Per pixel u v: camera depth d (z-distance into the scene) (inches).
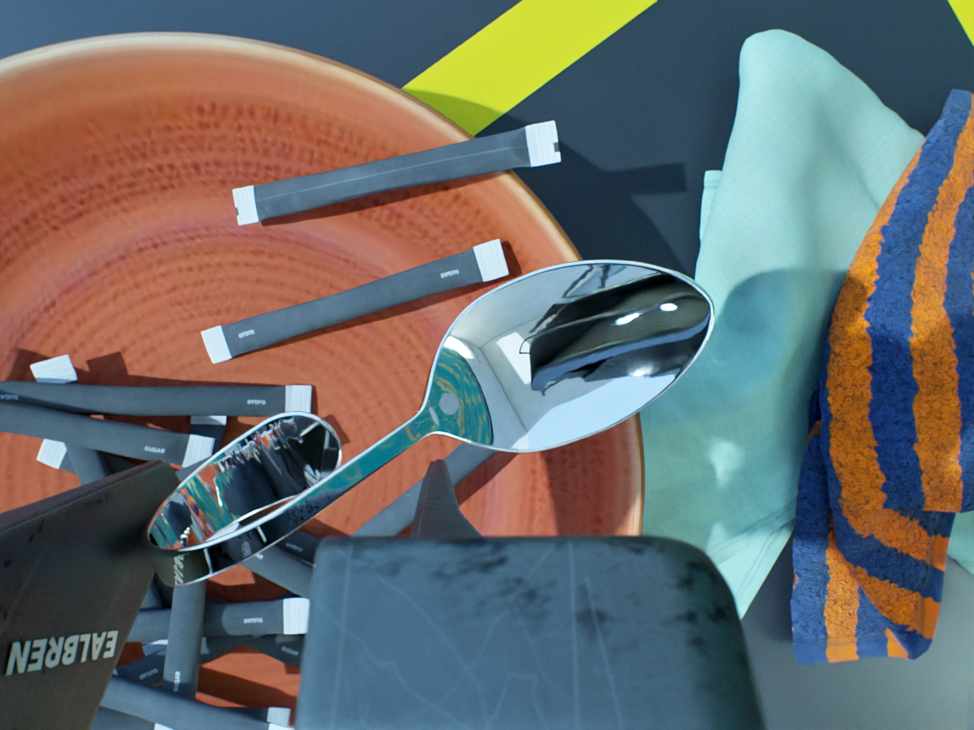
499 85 10.29
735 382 9.75
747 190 9.69
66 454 9.20
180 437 9.02
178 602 8.85
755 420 10.03
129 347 9.40
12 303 8.96
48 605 4.22
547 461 9.77
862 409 9.95
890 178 11.11
